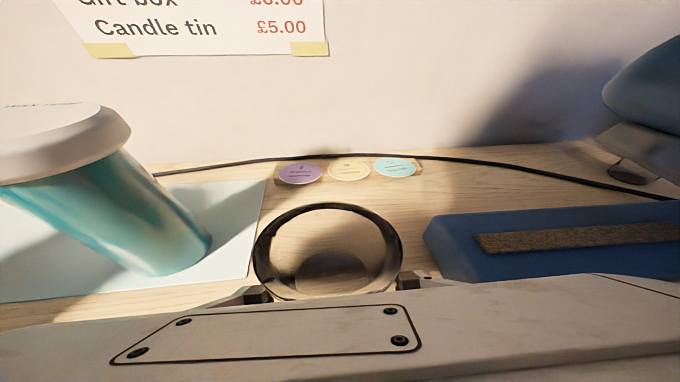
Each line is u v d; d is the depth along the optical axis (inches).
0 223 8.08
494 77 10.85
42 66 8.39
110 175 4.19
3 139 2.96
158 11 7.52
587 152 12.75
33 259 6.87
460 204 9.09
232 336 2.11
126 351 2.00
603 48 10.37
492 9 8.67
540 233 5.71
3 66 8.25
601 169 11.29
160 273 6.18
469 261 5.21
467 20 8.86
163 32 7.96
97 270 6.58
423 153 12.59
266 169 11.18
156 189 5.22
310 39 8.65
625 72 2.95
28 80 8.68
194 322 2.45
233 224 8.08
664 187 10.07
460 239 5.72
